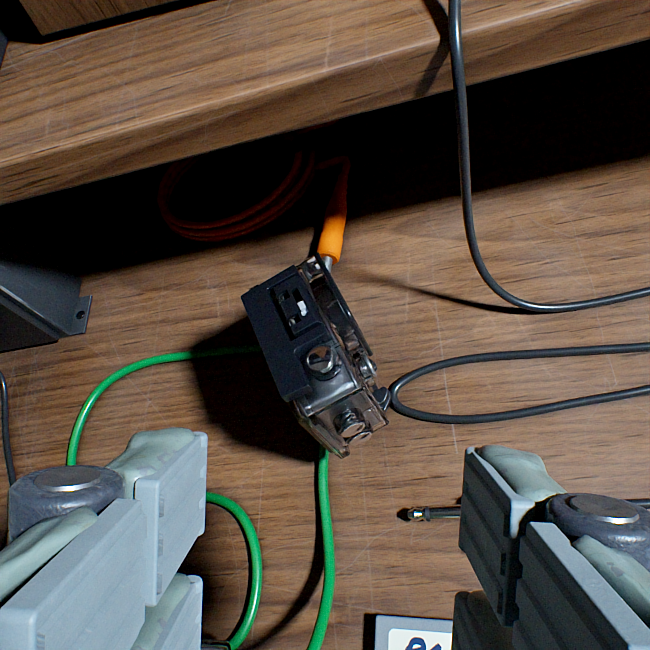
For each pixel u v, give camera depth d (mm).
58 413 352
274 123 215
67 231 424
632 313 279
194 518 108
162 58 228
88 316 379
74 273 389
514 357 283
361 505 275
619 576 66
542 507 87
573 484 253
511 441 269
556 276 298
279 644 259
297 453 296
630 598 64
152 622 100
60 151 225
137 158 229
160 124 215
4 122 241
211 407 323
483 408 279
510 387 280
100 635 67
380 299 322
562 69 358
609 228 302
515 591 88
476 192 336
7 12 272
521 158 337
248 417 314
